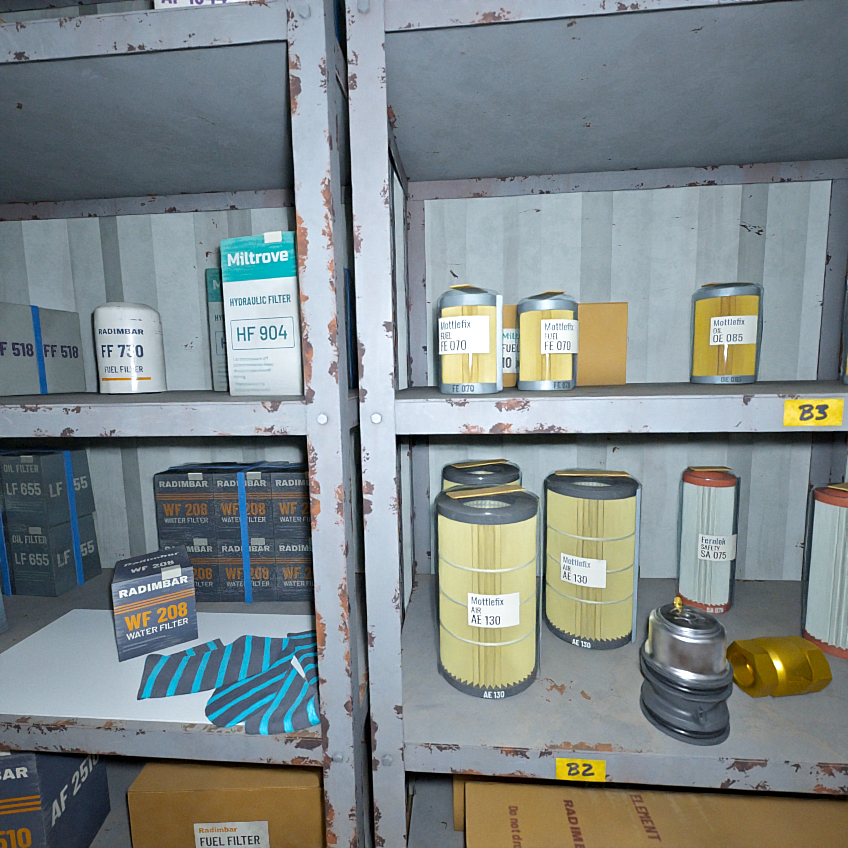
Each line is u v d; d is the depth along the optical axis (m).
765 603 0.761
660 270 0.834
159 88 0.539
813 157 0.750
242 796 0.672
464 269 0.868
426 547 0.894
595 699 0.547
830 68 0.525
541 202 0.813
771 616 0.721
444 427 0.448
